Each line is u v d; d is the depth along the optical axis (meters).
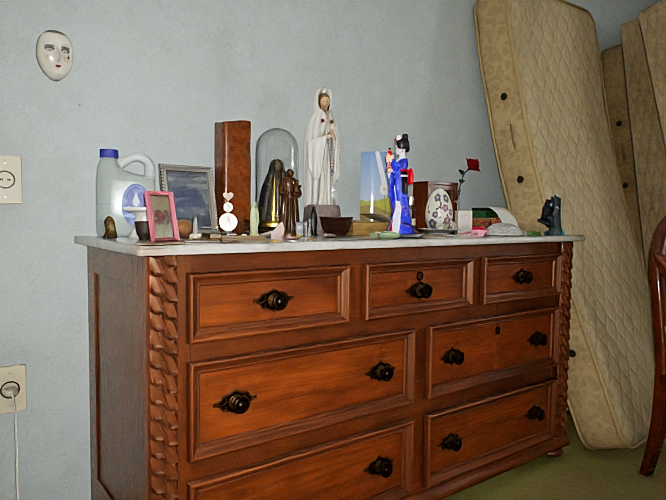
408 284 1.538
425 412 1.610
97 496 1.472
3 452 1.421
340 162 2.006
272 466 1.296
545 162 2.187
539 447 1.960
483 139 2.467
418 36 2.199
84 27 1.478
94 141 1.509
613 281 2.273
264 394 1.283
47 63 1.397
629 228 2.508
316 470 1.384
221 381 1.216
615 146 2.917
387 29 2.102
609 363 2.048
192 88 1.663
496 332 1.780
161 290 1.113
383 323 1.493
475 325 1.709
